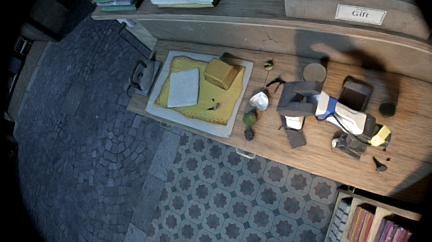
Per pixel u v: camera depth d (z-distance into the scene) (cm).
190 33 116.8
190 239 173.7
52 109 310.2
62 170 259.4
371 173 75.2
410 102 76.4
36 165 288.3
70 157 259.4
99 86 277.6
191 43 126.9
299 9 39.0
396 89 80.0
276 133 93.1
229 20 49.3
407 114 75.8
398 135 75.1
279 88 98.8
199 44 124.4
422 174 67.4
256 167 172.8
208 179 184.3
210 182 182.8
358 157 68.5
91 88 283.4
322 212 145.9
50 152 280.8
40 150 293.7
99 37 316.2
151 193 200.2
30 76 388.3
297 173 160.4
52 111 308.2
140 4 62.3
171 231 181.6
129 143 228.1
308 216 148.5
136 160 218.0
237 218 165.9
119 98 255.1
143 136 224.2
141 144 221.8
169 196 192.5
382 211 68.2
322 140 85.5
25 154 311.6
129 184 212.4
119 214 206.2
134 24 129.5
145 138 222.2
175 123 113.7
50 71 351.5
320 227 143.3
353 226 93.2
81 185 237.6
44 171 275.1
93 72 293.6
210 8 50.9
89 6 368.8
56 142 281.0
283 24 43.8
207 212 175.8
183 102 113.1
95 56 303.8
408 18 29.2
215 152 189.4
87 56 313.9
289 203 156.0
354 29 36.9
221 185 178.6
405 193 68.2
